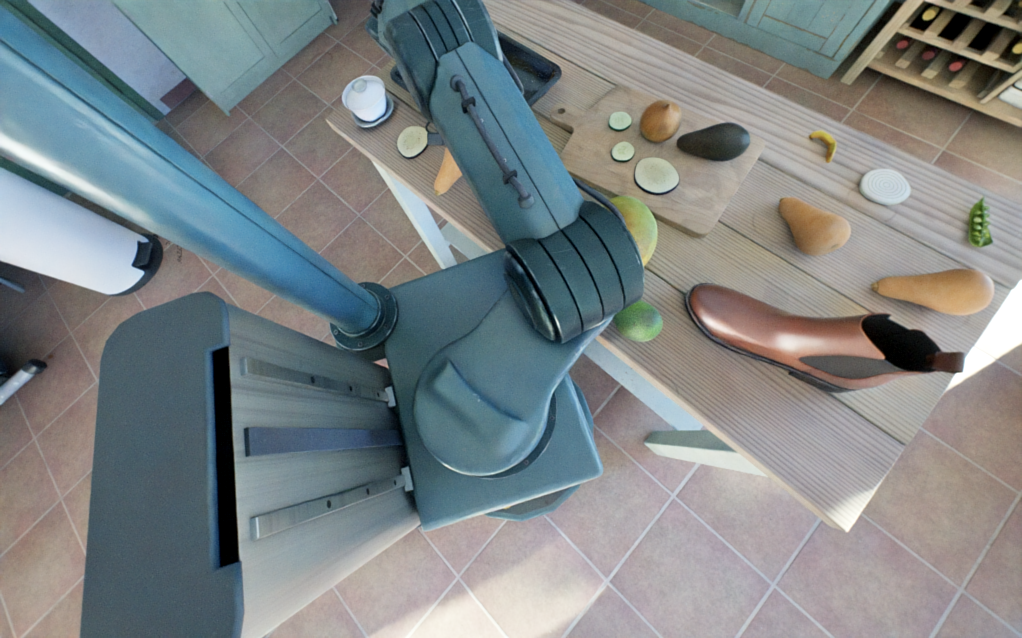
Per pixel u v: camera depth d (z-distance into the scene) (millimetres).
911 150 1546
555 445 389
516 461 321
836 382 530
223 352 315
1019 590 1086
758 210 673
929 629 1089
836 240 583
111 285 1863
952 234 611
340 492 278
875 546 1166
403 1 347
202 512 191
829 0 1509
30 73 148
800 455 547
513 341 352
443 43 316
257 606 186
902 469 1216
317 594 243
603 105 776
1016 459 1180
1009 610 1076
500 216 318
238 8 1956
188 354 221
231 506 286
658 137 698
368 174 1944
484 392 341
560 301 285
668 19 1966
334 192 1942
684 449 965
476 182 325
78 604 1479
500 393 339
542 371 339
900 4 1690
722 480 1282
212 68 2038
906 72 1540
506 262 319
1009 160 1473
